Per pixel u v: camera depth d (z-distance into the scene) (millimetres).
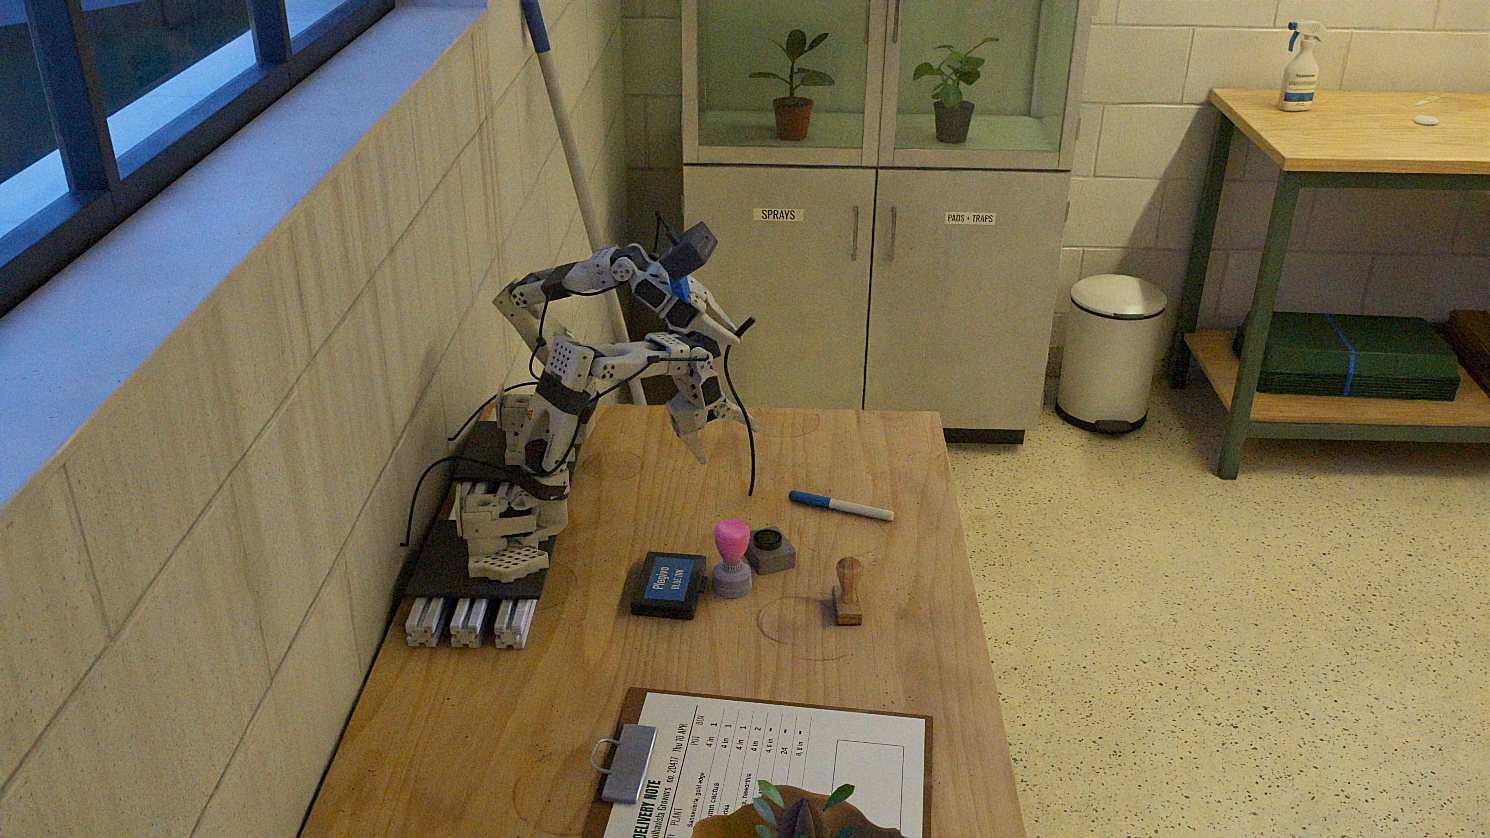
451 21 1799
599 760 1267
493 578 1460
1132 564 3069
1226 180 3618
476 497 1475
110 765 850
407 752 1274
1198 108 3526
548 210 2423
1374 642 2822
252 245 1066
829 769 1253
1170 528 3203
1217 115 3494
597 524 1627
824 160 3123
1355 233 3679
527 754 1273
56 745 785
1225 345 3694
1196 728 2581
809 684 1367
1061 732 2567
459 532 1454
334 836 1180
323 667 1253
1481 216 3645
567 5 2585
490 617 1462
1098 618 2887
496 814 1205
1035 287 3261
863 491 1701
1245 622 2879
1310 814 2384
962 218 3181
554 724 1311
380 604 1432
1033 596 2955
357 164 1320
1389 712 2627
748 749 1276
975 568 3049
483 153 1881
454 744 1284
